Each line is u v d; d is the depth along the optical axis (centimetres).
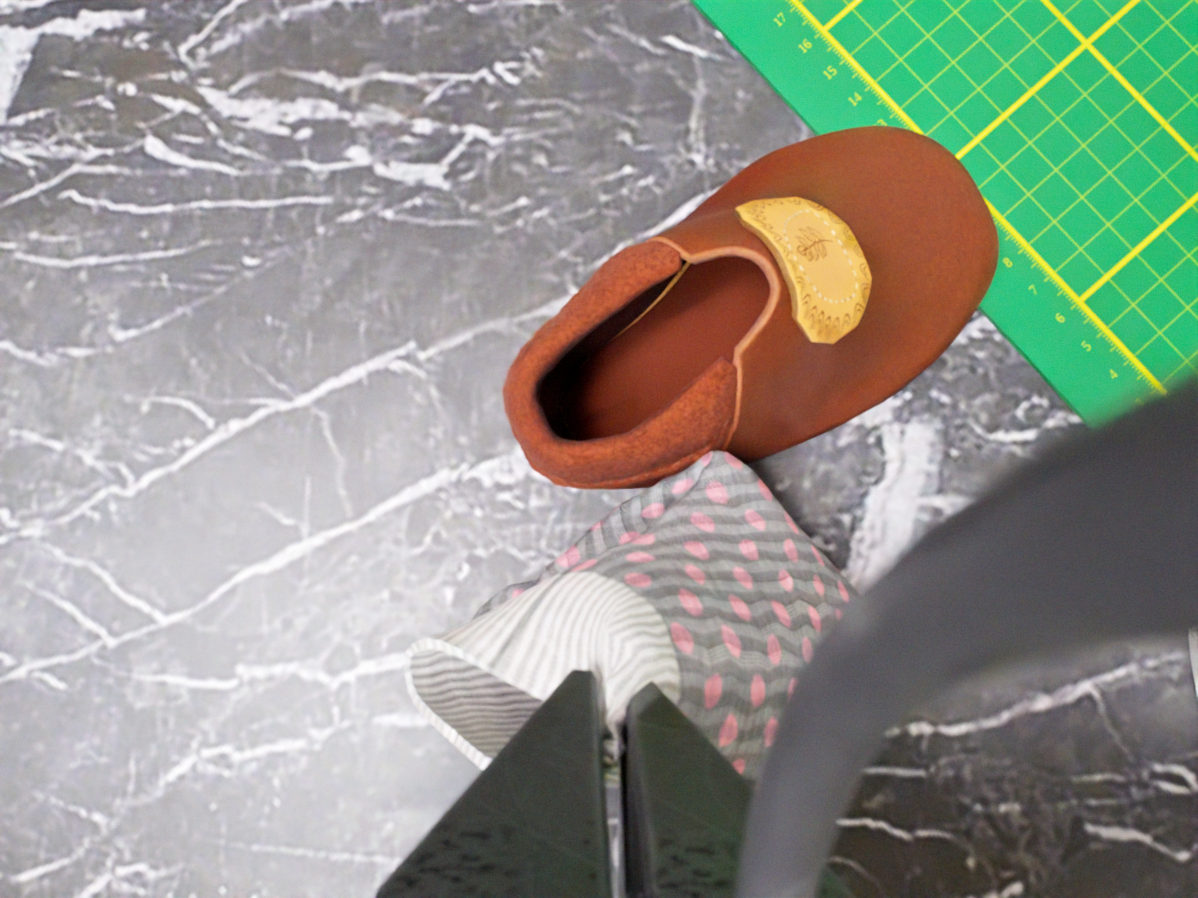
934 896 25.7
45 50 28.1
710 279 26.5
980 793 25.9
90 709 26.7
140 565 26.9
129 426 27.2
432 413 27.0
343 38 27.9
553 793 12.7
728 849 12.1
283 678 26.6
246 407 27.2
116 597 26.9
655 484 25.0
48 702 26.7
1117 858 25.7
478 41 27.8
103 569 26.9
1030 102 27.0
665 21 27.7
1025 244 26.7
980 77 27.1
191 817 26.4
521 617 17.9
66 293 27.6
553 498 26.8
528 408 21.5
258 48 28.0
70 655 26.8
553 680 16.9
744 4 27.4
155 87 28.0
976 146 27.0
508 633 17.6
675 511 20.8
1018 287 26.6
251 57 28.0
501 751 13.4
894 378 25.7
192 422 27.2
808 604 21.4
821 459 26.7
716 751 14.0
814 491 26.6
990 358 26.8
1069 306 26.6
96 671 26.7
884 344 24.8
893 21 27.3
